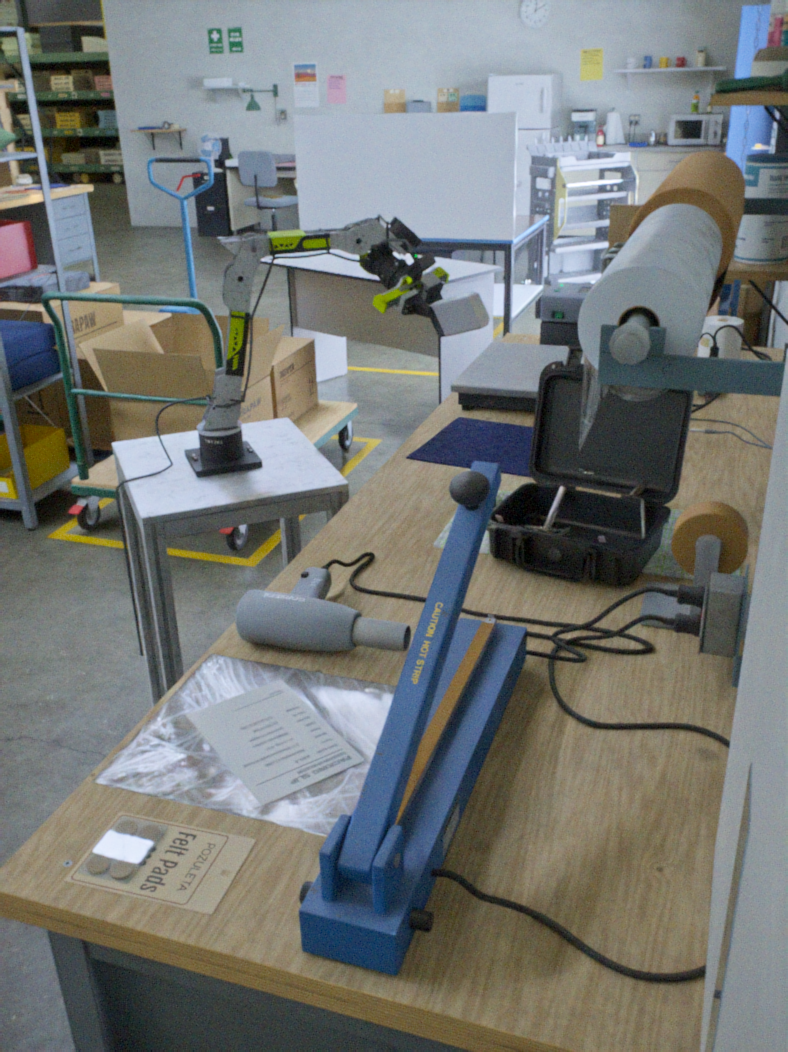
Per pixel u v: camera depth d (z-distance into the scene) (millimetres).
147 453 2207
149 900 1008
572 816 1104
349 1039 1064
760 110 7331
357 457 4681
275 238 1945
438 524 1812
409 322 4960
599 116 9793
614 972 914
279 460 2146
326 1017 989
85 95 16107
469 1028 875
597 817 1101
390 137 5919
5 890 1026
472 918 976
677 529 1420
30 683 3019
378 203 6107
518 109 9385
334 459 4669
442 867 1039
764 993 150
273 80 10702
